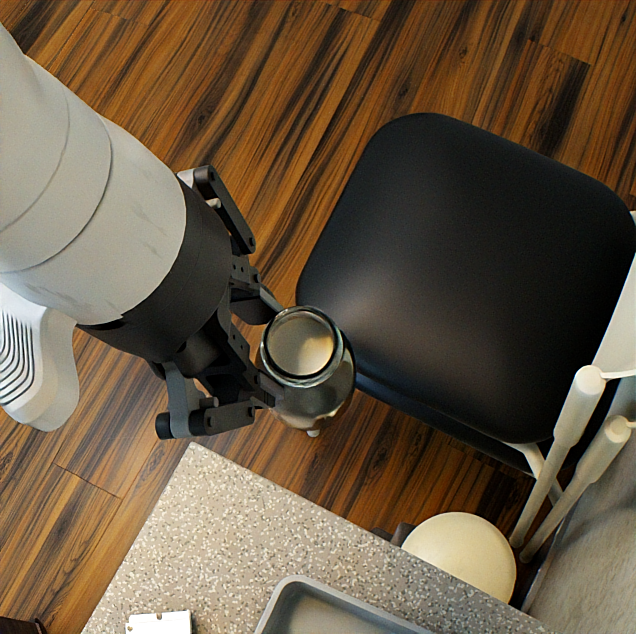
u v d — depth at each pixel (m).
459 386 1.137
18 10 2.168
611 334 0.932
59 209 0.300
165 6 2.056
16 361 0.357
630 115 1.679
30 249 0.311
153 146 1.968
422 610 0.768
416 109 1.820
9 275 0.331
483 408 1.126
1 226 0.296
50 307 0.353
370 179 1.251
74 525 1.807
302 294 1.253
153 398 1.827
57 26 2.123
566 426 0.896
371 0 1.914
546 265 1.124
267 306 0.482
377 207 1.226
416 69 1.843
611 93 1.702
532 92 1.754
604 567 1.088
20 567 1.815
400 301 1.172
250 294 0.473
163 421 0.416
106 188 0.311
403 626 0.734
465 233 1.164
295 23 1.951
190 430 0.408
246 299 0.477
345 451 1.695
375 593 0.784
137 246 0.329
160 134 1.971
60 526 1.814
